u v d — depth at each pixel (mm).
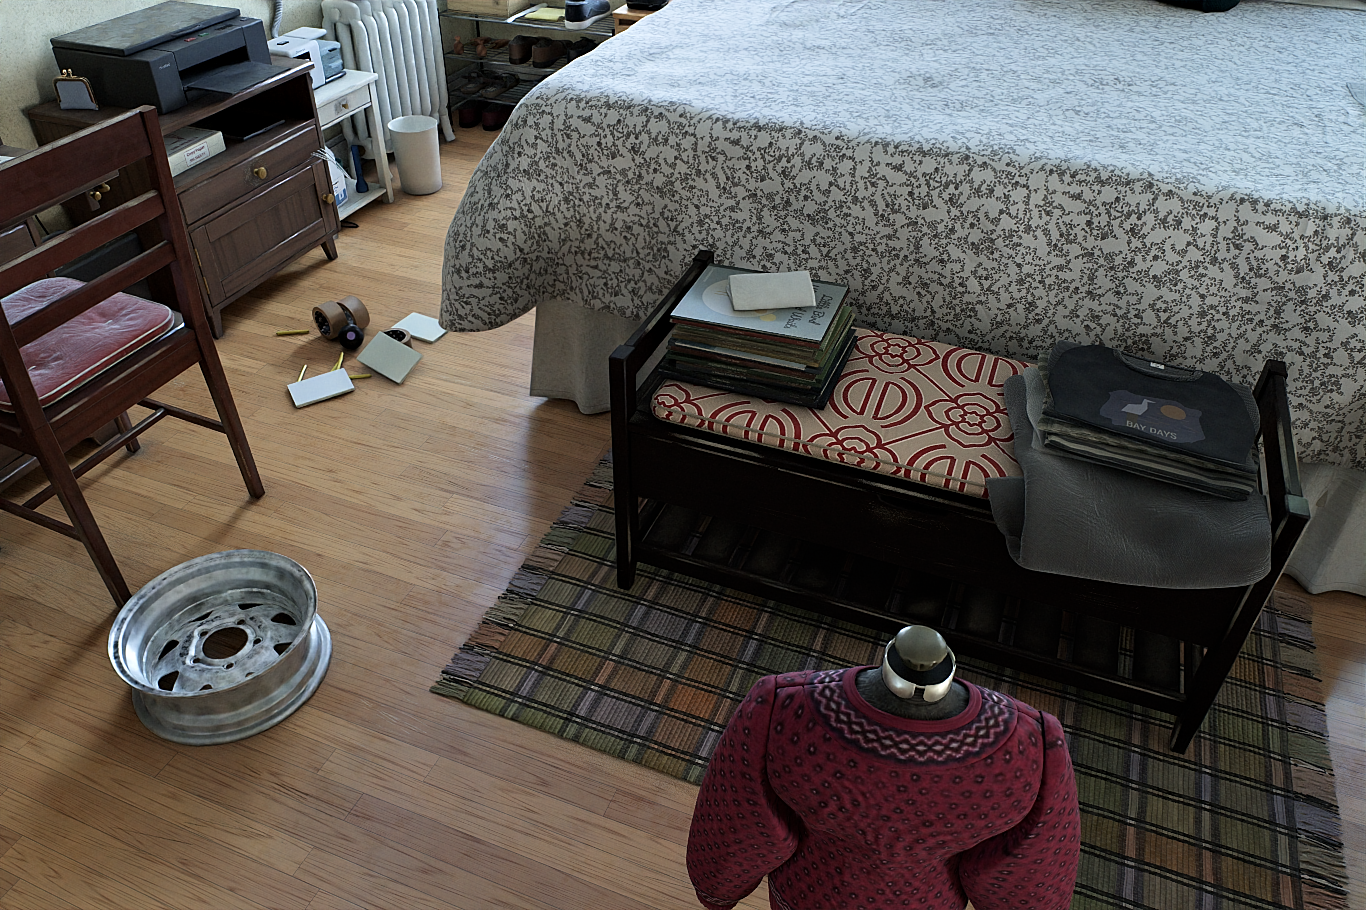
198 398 2607
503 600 2044
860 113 2024
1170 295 1823
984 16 2628
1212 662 1622
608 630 1977
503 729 1800
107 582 1967
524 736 1788
